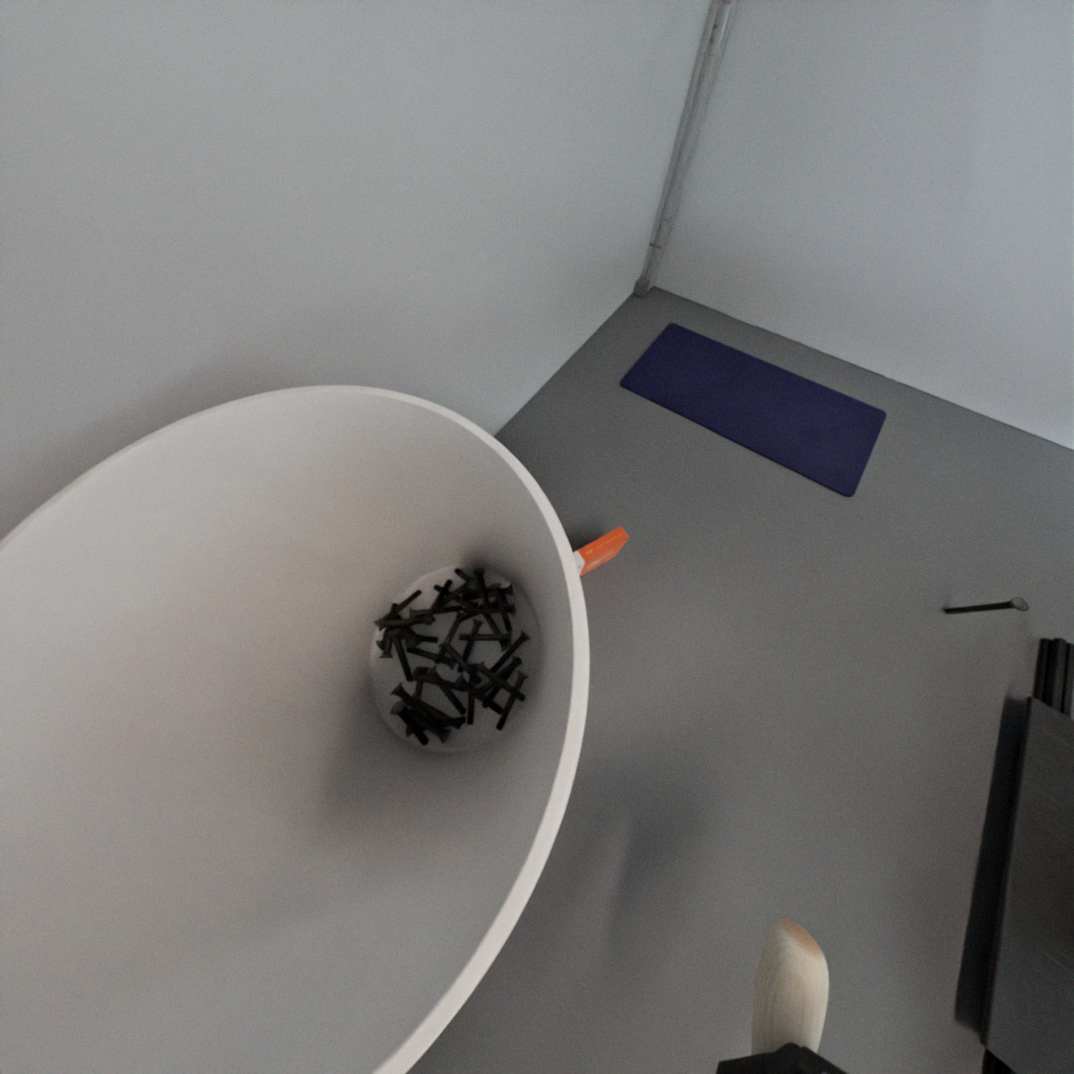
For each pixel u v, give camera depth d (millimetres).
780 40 443
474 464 205
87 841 155
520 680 425
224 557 242
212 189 186
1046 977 309
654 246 698
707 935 343
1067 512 525
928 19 378
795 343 693
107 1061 106
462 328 398
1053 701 404
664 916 350
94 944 132
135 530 190
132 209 168
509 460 164
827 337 657
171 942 143
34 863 139
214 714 239
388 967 122
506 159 322
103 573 184
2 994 112
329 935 153
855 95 441
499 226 359
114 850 159
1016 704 421
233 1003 125
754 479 562
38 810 149
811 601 478
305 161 210
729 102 508
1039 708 396
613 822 382
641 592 489
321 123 206
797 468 564
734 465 574
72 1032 111
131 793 179
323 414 201
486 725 418
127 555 191
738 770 399
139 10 143
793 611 473
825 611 472
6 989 113
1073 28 340
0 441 175
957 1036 313
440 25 227
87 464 205
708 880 360
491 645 457
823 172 505
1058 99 370
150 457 179
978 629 458
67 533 167
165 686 214
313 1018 114
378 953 133
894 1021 317
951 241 484
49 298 163
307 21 180
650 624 470
